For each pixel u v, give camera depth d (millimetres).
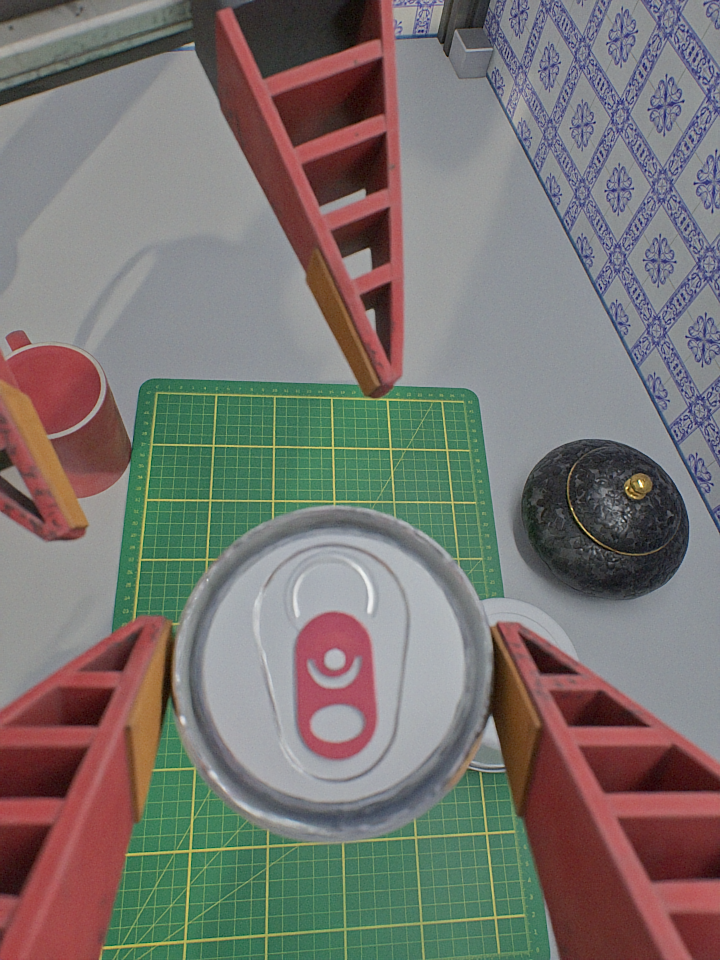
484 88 843
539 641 124
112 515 553
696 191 567
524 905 472
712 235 560
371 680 117
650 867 90
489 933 462
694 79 546
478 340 677
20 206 673
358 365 143
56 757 92
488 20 822
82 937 81
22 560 529
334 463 596
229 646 118
